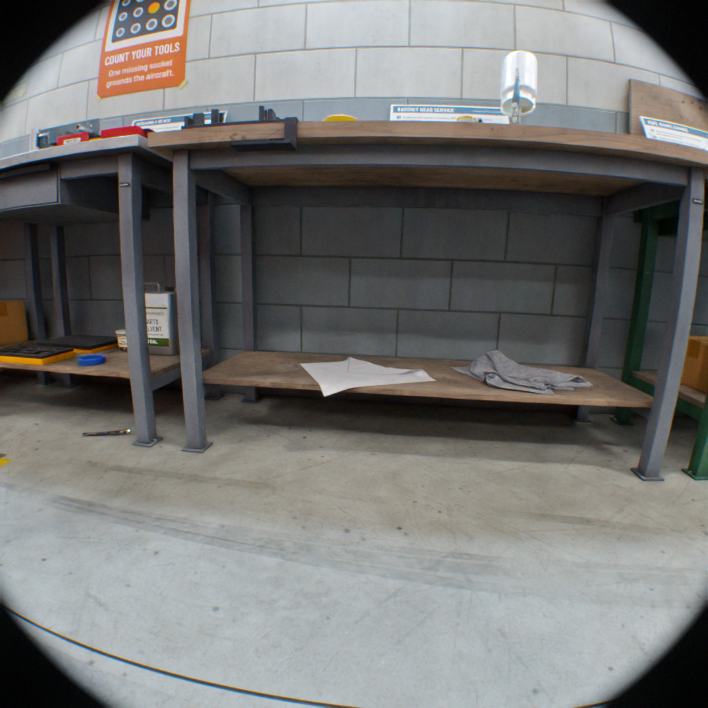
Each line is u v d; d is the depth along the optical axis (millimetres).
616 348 1462
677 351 913
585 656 480
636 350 1353
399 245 1475
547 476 1022
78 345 1387
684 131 1189
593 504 880
